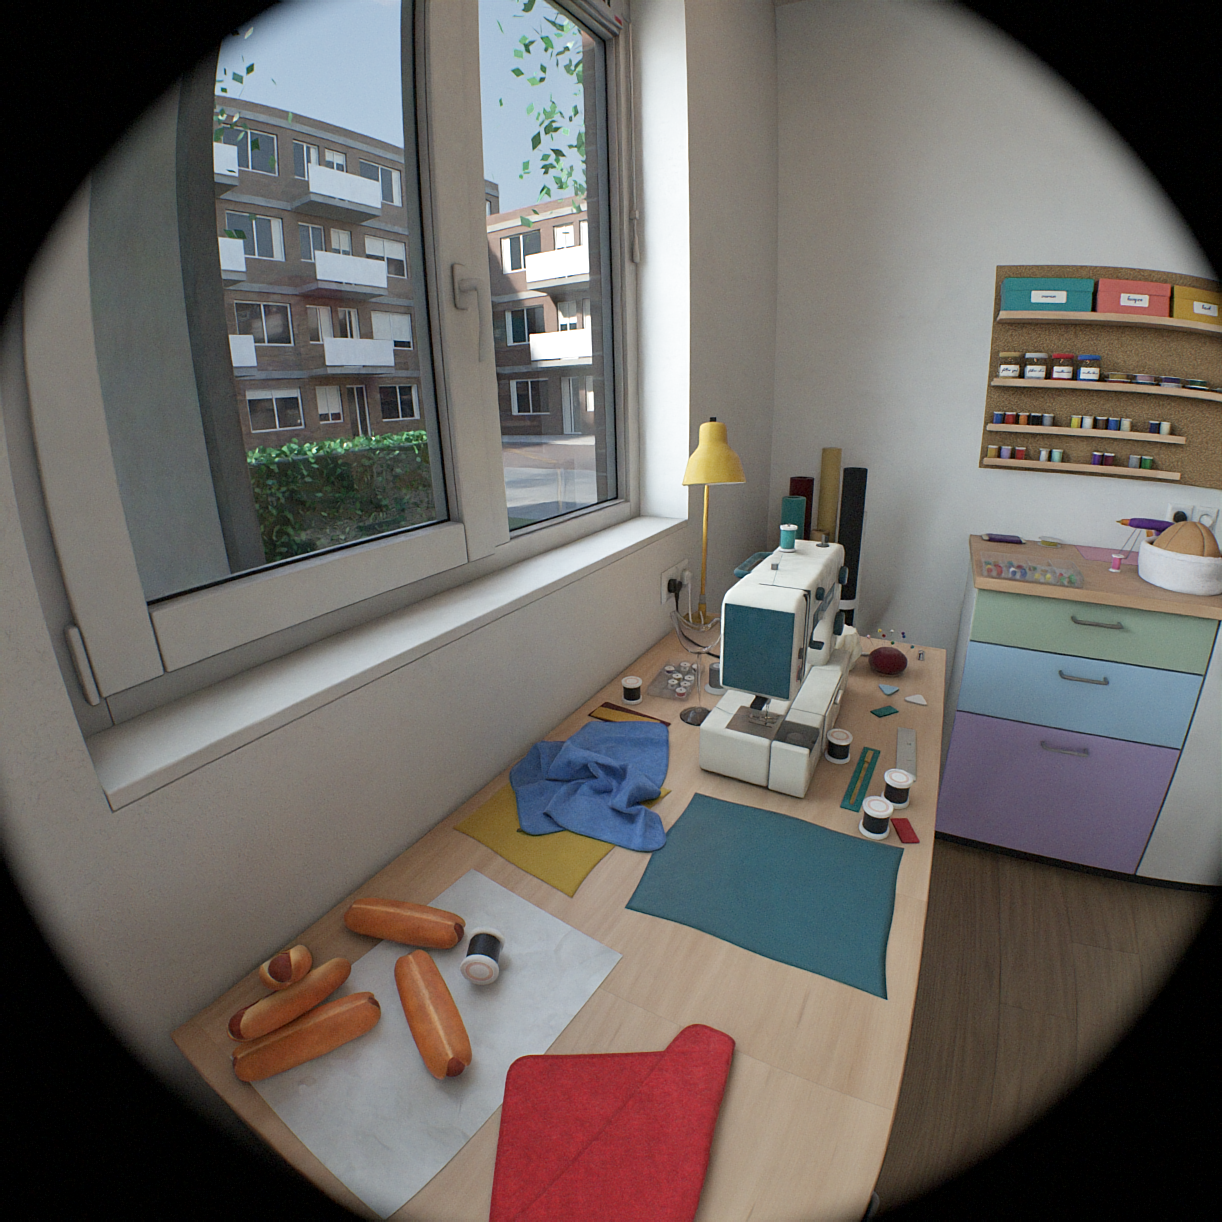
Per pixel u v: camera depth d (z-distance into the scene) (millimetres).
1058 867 1591
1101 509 1680
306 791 640
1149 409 1526
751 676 841
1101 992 1174
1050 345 1618
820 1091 463
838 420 2009
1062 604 1375
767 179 1770
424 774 804
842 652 1147
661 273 1378
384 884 715
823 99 1723
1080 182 1448
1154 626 1276
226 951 561
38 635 397
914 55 1549
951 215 1658
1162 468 1549
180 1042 483
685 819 825
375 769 727
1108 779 1414
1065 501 1727
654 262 1378
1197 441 1477
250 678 675
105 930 448
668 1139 428
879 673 1229
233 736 558
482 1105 460
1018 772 1533
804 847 762
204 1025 509
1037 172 1501
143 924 482
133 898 474
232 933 567
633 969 598
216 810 547
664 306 1398
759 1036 519
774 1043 511
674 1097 463
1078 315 1466
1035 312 1520
